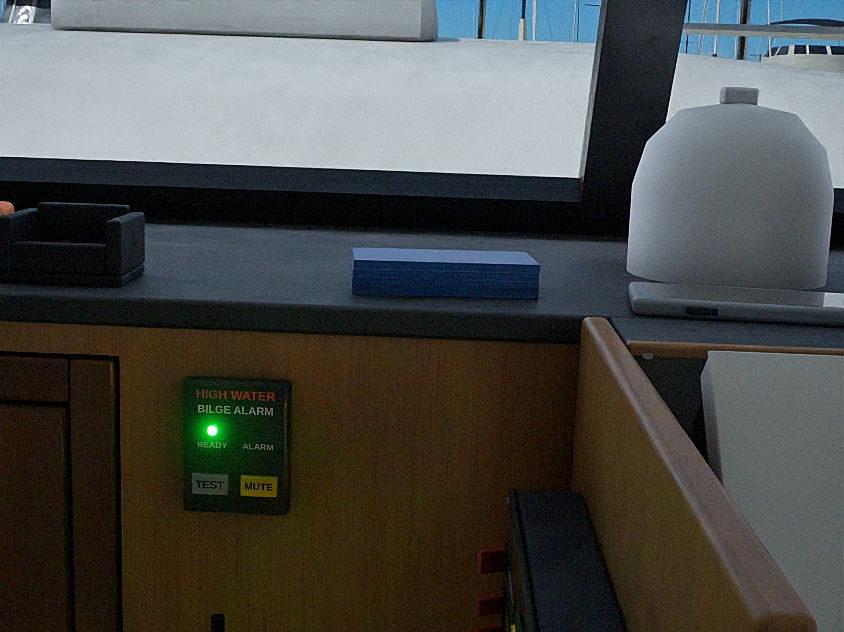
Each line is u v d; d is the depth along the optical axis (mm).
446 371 787
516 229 1234
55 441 798
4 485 804
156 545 814
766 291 825
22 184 1220
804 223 905
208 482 784
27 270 815
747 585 349
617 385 604
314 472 802
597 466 665
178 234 1117
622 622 545
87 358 793
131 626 825
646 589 498
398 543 809
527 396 789
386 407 792
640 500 521
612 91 1117
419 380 788
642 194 947
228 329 783
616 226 1225
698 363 690
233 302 780
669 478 459
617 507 586
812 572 548
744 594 346
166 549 814
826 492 570
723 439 585
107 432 796
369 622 820
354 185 1220
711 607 381
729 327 751
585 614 550
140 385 794
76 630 823
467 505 803
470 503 803
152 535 813
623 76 1106
